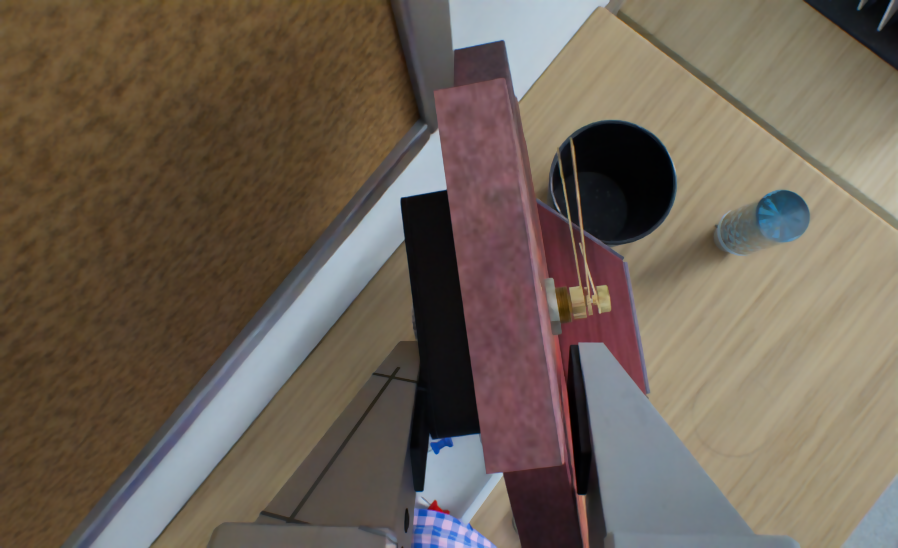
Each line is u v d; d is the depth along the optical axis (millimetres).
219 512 522
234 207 196
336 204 275
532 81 533
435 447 509
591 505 144
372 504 130
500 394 114
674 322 524
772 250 526
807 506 512
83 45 108
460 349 161
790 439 516
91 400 205
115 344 192
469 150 120
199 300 223
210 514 522
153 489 411
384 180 289
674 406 519
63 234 137
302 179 226
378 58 210
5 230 122
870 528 1447
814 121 625
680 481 133
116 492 281
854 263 524
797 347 520
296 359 505
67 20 102
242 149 176
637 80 538
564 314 183
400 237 518
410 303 530
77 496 254
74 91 113
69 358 175
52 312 154
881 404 516
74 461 227
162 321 209
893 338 519
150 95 130
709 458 516
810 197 528
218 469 524
